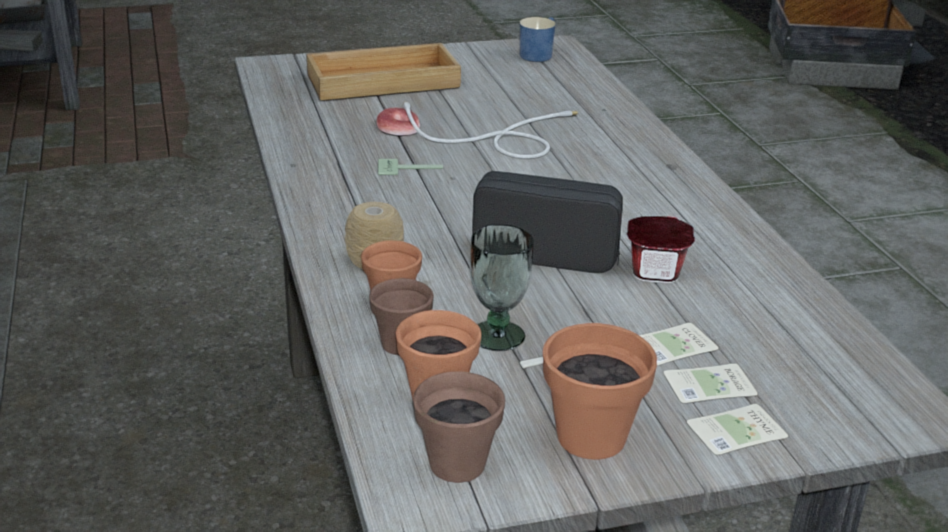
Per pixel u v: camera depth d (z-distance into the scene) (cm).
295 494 249.8
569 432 141.2
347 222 179.5
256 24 515.4
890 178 395.9
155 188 373.6
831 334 168.6
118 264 331.5
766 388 156.6
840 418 151.3
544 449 144.1
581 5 552.4
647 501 136.5
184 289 320.8
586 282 179.3
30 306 311.2
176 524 240.8
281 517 243.5
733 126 431.1
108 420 270.0
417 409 133.9
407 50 254.4
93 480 251.9
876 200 381.0
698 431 147.6
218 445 263.3
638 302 174.7
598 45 503.9
